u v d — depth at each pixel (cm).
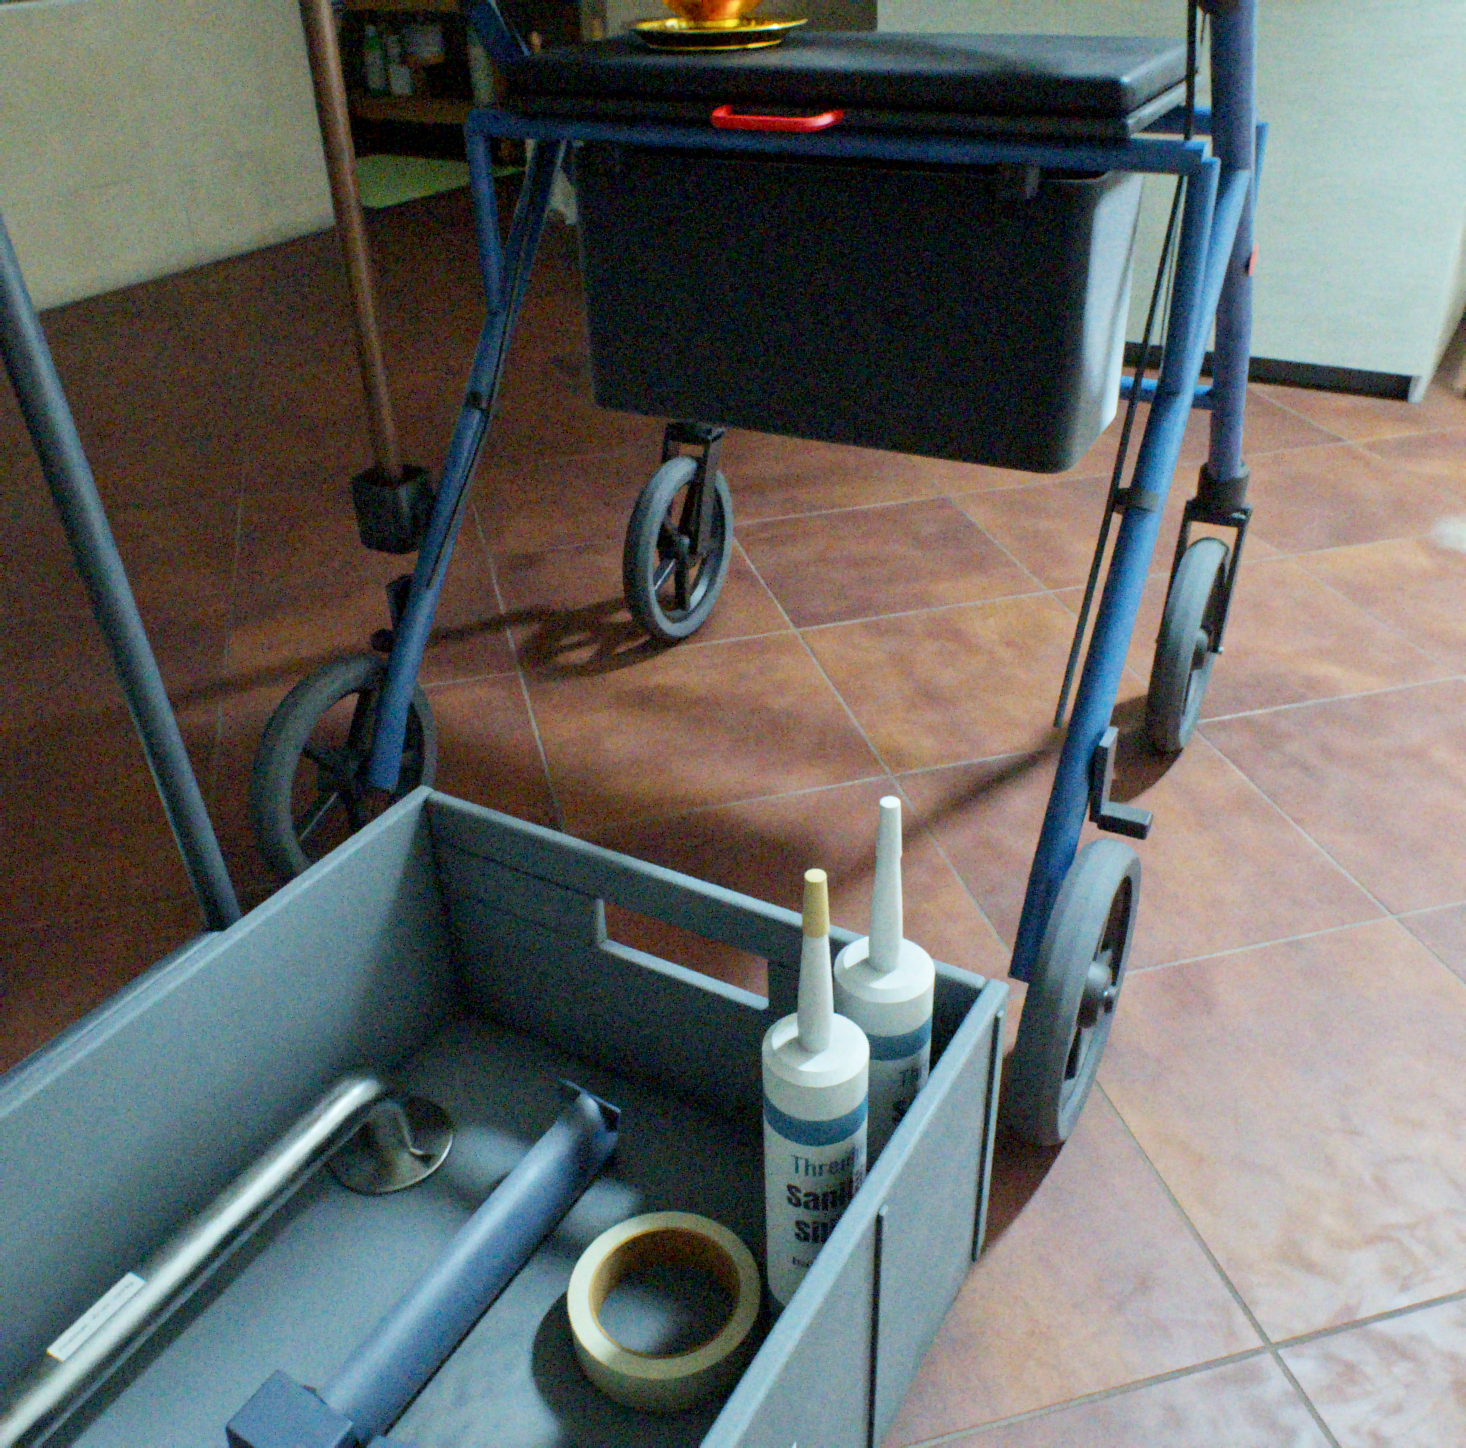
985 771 128.3
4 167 266.0
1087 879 82.8
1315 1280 81.7
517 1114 89.8
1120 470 90.1
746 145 94.2
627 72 94.3
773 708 139.0
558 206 333.9
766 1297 77.7
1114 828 89.7
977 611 155.6
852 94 88.0
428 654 150.9
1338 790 124.0
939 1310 77.0
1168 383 89.1
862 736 134.1
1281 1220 85.3
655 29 104.2
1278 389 216.5
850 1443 66.9
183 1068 76.3
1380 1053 96.9
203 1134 78.9
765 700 140.4
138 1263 72.1
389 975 90.2
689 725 136.7
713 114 89.7
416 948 92.0
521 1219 77.1
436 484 193.2
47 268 278.5
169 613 161.3
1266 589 158.1
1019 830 120.3
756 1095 85.9
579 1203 83.6
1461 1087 94.0
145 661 77.4
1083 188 88.0
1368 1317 79.5
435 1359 71.9
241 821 125.0
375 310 104.1
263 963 79.7
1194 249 84.5
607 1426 71.6
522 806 125.7
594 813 124.4
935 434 100.6
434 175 391.4
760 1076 84.8
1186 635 117.8
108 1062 71.6
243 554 174.9
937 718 136.5
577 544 174.5
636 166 101.1
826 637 151.5
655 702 140.7
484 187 105.6
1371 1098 93.4
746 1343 72.9
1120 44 93.5
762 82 90.2
